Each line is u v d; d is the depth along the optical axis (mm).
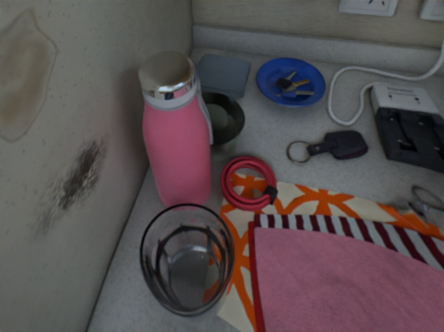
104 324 326
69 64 257
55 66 240
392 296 327
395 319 319
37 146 228
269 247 353
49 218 247
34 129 224
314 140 459
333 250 345
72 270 287
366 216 370
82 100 280
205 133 332
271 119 498
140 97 409
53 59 237
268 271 336
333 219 368
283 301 320
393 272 337
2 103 194
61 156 257
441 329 321
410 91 466
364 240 352
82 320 318
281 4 553
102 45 304
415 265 342
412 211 370
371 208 376
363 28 529
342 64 570
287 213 382
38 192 232
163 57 310
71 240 280
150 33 421
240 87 543
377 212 373
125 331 321
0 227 198
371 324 315
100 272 343
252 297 325
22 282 226
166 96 284
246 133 484
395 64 535
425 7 467
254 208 378
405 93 465
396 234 357
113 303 335
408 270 339
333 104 505
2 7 188
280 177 422
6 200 201
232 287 331
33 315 244
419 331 318
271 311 316
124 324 323
